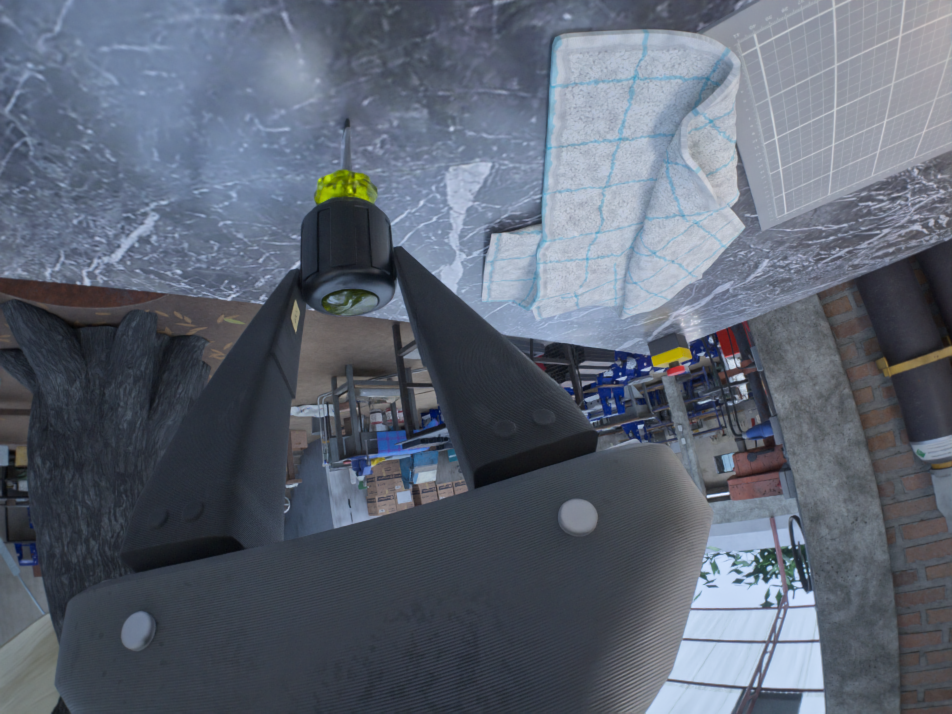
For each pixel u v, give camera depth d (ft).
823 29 0.481
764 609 19.376
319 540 0.165
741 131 0.756
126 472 5.462
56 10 0.235
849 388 4.236
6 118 0.310
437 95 0.591
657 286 1.341
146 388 5.868
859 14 0.436
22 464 6.589
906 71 0.544
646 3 0.466
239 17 0.370
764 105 0.677
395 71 0.528
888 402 4.073
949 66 0.502
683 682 14.683
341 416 17.765
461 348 0.313
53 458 4.553
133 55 0.350
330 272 0.453
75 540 4.415
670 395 25.424
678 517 0.174
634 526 0.169
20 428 9.300
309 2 0.386
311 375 10.959
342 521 21.471
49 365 4.511
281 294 0.441
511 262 1.172
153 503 0.190
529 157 0.785
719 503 22.491
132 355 5.501
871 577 3.741
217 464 0.217
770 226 1.234
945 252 3.096
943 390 3.123
